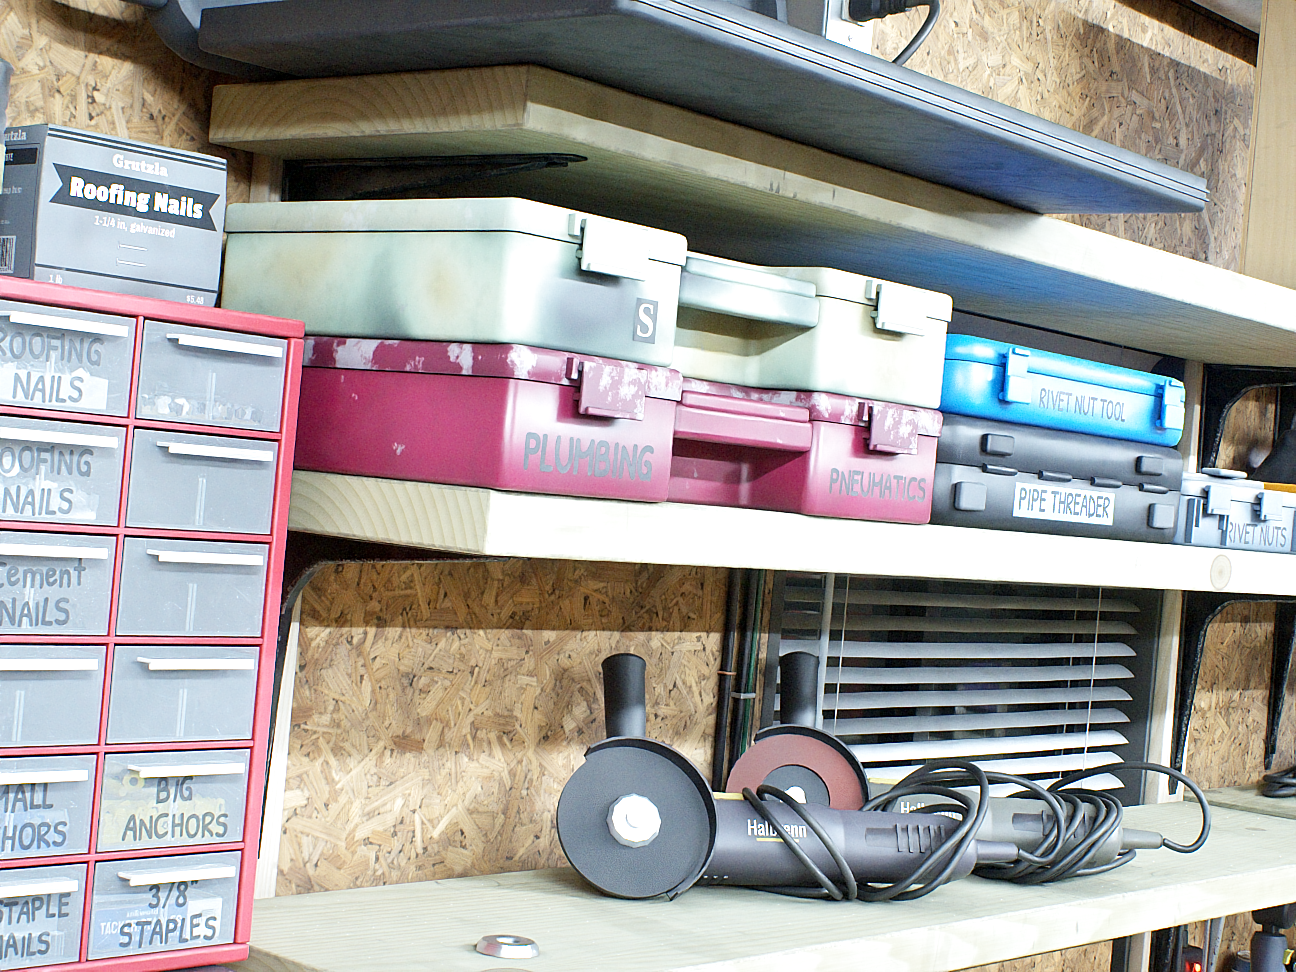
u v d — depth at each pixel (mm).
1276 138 2177
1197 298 1911
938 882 1726
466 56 1274
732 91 1308
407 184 1448
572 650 1792
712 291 1403
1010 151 1430
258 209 1407
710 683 1930
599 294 1322
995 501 1700
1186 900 1978
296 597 1508
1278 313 2034
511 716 1743
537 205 1275
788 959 1525
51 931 1249
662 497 1375
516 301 1270
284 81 1410
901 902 1749
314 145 1422
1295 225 2160
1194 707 2634
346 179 1486
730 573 1936
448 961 1393
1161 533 1906
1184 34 2497
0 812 1222
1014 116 1408
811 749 1888
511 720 1744
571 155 1356
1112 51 2378
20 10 1365
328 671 1595
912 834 1737
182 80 1461
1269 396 2727
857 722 2157
